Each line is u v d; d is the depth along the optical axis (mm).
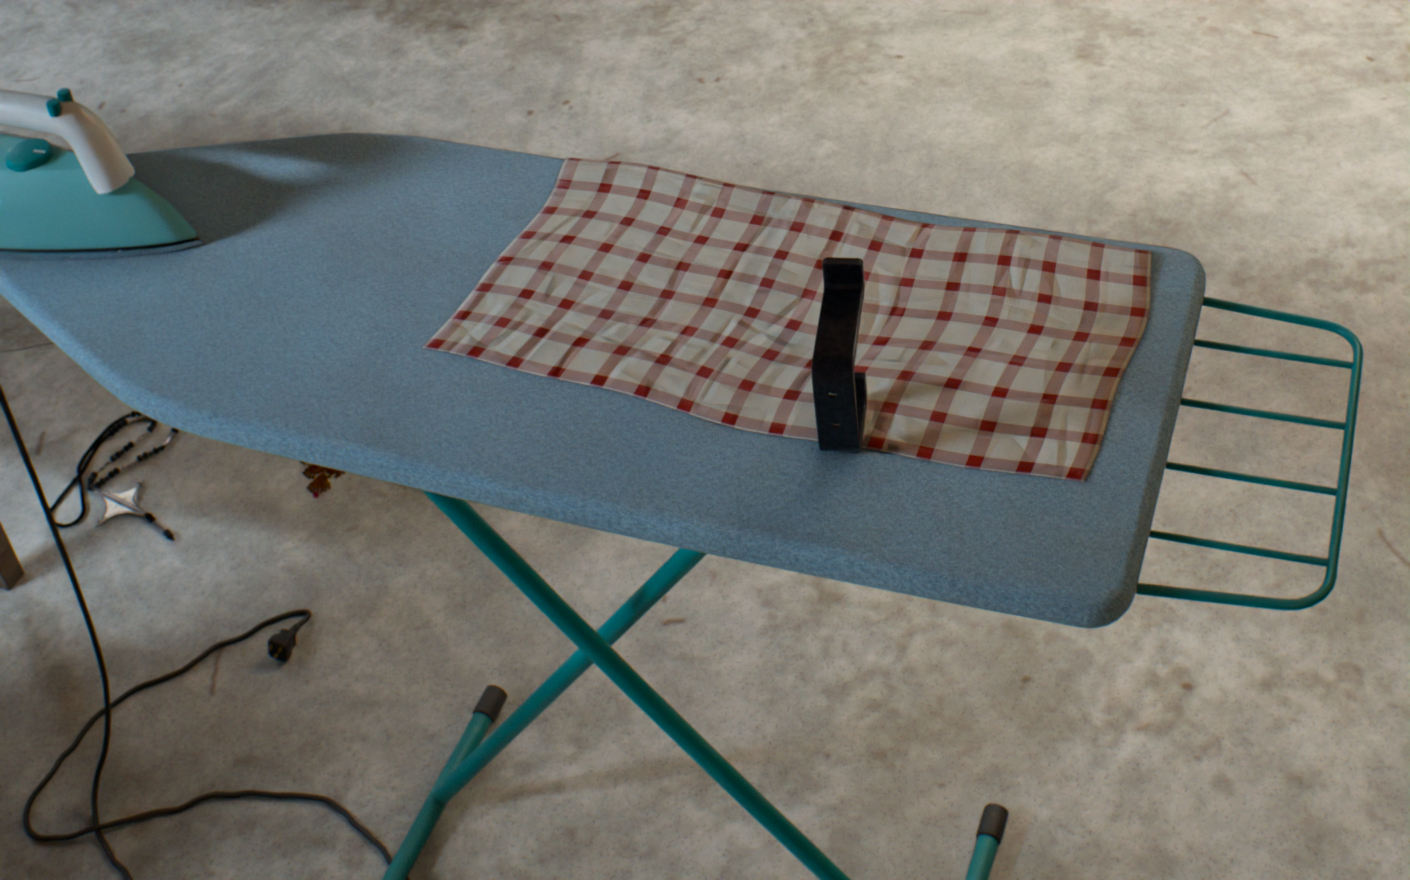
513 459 1261
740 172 3013
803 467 1243
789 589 2249
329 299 1418
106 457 2498
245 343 1376
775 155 3048
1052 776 1990
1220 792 1955
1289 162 2948
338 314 1402
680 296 1403
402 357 1357
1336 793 1941
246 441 1306
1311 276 2703
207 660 2180
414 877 1910
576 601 2248
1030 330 1350
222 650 2194
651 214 1493
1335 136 3001
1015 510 1199
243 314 1406
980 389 1299
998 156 3010
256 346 1373
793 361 1334
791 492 1223
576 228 1481
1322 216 2823
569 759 2042
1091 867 1885
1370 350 2556
